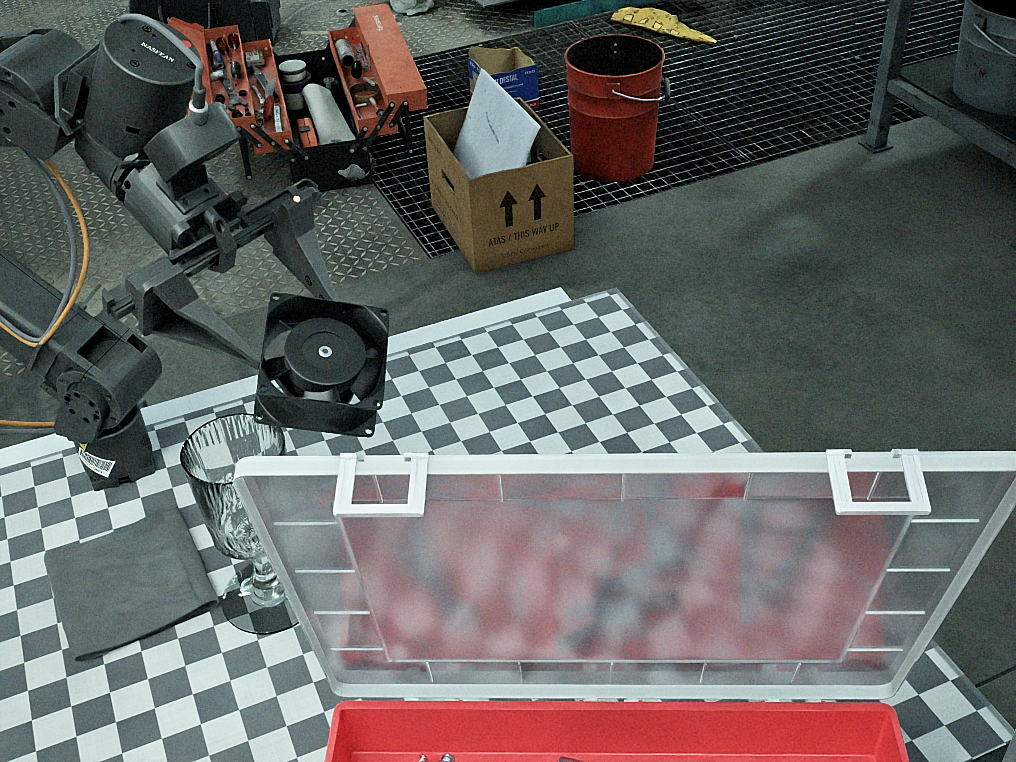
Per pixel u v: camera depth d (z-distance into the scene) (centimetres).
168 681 85.7
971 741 79.2
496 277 269.0
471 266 272.3
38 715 83.9
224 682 85.5
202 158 71.0
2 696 85.3
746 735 77.1
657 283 264.6
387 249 280.4
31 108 75.7
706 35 364.3
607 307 119.1
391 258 276.9
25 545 96.9
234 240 78.4
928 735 79.7
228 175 311.3
